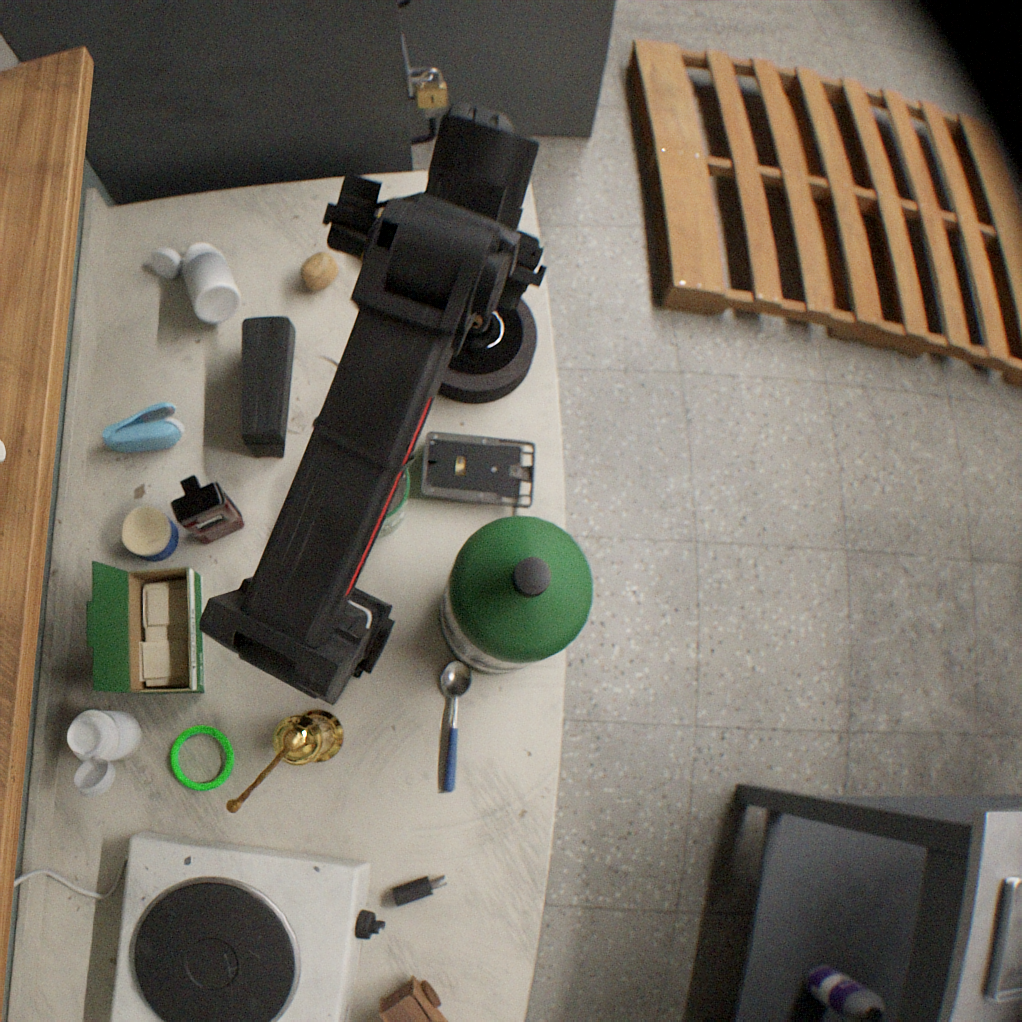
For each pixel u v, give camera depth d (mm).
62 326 491
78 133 502
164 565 933
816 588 1199
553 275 1535
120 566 958
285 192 924
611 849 1349
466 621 578
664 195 1325
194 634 859
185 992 780
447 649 777
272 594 424
